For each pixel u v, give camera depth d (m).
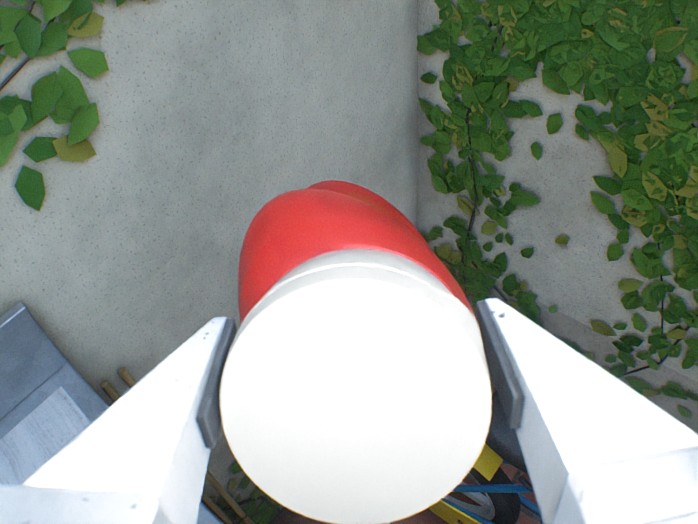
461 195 0.937
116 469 0.075
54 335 0.491
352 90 0.713
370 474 0.097
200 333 0.112
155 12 0.432
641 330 0.835
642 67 0.579
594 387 0.085
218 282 0.664
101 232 0.491
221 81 0.529
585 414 0.079
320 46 0.623
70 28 0.373
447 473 0.096
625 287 0.808
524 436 0.091
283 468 0.097
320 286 0.091
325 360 0.093
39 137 0.393
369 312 0.091
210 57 0.504
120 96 0.444
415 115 0.880
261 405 0.095
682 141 0.599
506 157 0.818
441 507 0.932
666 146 0.618
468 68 0.752
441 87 0.809
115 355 0.571
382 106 0.789
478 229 0.962
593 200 0.752
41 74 0.375
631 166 0.674
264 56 0.560
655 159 0.643
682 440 0.071
